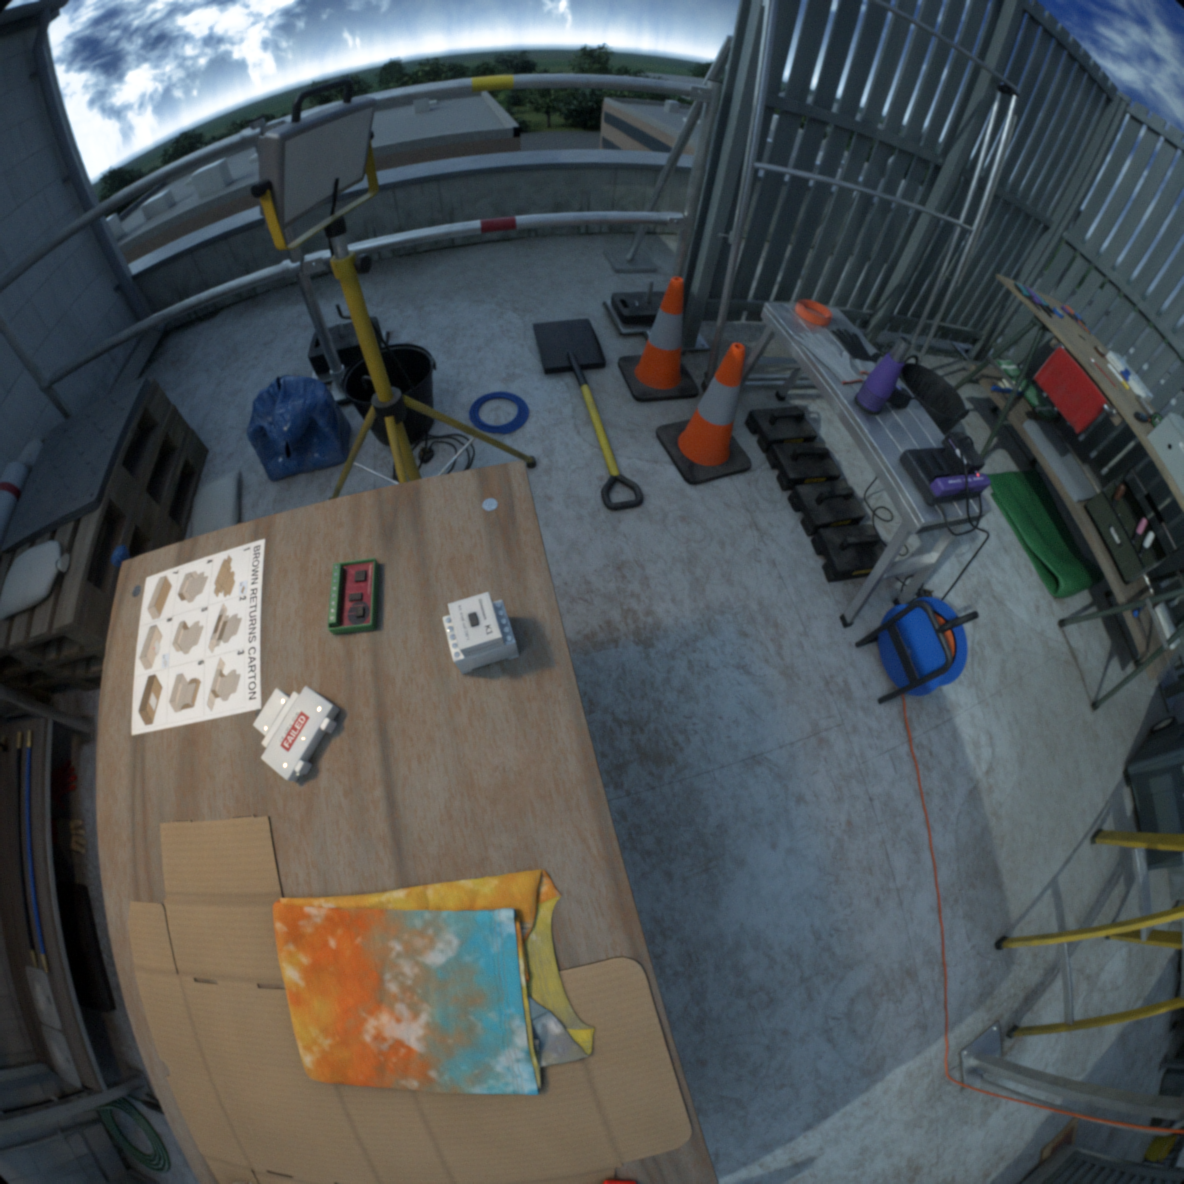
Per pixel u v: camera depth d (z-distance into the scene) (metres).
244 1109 0.205
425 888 0.345
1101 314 1.332
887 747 1.220
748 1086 0.782
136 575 0.455
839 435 1.784
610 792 1.139
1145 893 0.711
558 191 2.209
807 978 0.926
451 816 0.382
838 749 1.214
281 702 0.394
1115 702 1.310
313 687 0.421
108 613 0.919
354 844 0.361
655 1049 0.294
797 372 1.665
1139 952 0.767
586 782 0.404
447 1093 0.260
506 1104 0.260
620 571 1.420
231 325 1.995
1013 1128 0.520
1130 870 0.962
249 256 1.920
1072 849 1.041
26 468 0.920
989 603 1.475
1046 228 1.371
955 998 0.853
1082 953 0.841
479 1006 0.299
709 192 1.344
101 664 0.996
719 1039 0.853
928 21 0.577
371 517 0.512
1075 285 1.415
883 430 1.093
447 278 2.160
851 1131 0.671
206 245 1.721
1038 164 1.033
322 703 0.398
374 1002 0.288
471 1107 0.255
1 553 0.812
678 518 1.522
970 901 0.997
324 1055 0.251
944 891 1.019
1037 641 1.417
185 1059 0.216
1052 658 1.387
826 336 1.278
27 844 0.620
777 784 1.166
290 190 0.446
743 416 1.773
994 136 0.975
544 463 1.589
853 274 1.747
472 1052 0.273
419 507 0.521
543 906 0.352
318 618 0.453
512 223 1.293
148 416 1.177
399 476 1.018
